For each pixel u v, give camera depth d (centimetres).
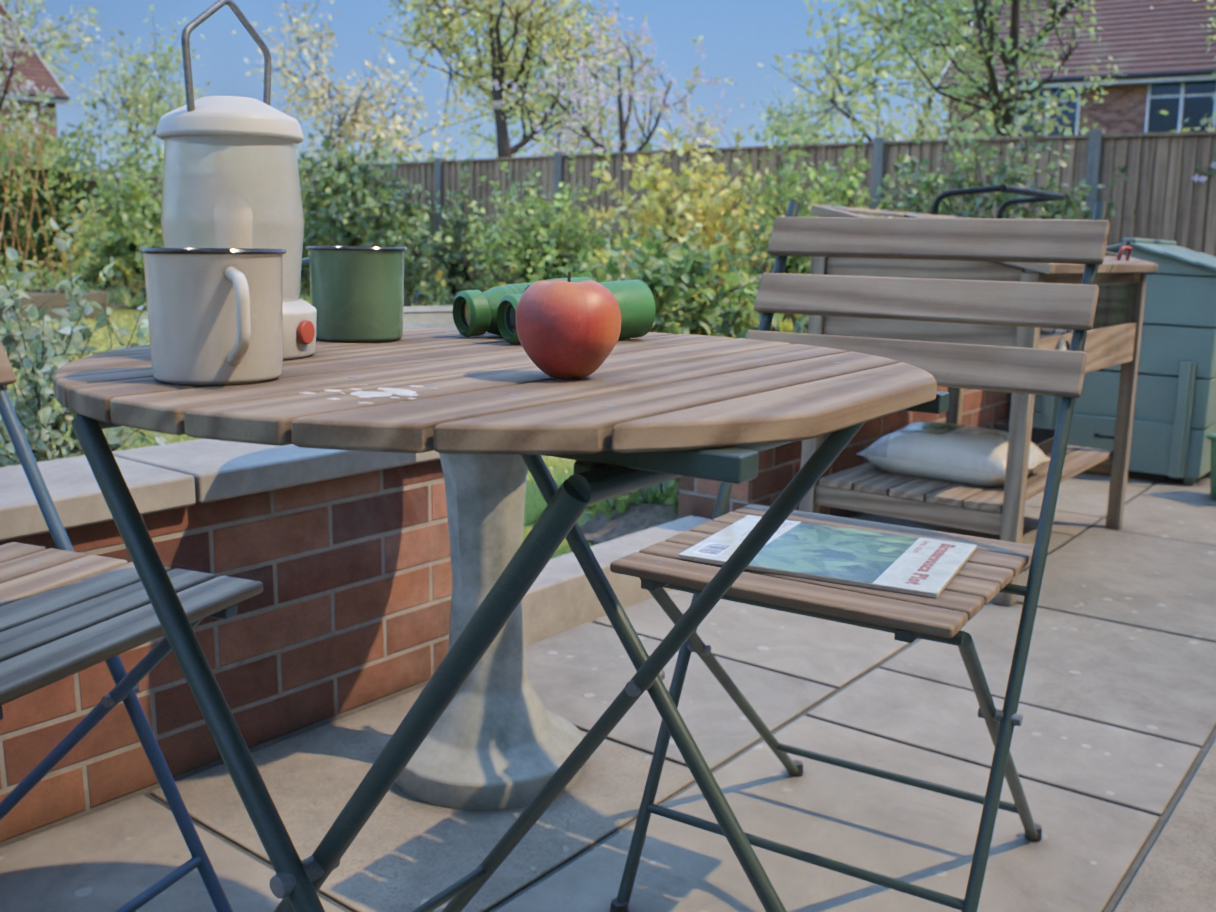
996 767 121.2
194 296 67.4
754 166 1068.6
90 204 1494.2
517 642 171.2
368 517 194.5
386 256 98.3
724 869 148.5
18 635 97.0
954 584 116.8
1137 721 196.9
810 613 118.1
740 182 1080.9
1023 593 125.6
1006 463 256.5
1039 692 209.9
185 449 183.8
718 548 127.2
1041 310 132.7
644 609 255.3
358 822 73.6
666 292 352.9
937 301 139.5
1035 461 288.4
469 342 100.9
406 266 1220.5
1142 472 408.5
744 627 244.2
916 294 141.2
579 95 1509.3
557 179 1212.5
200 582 114.3
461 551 166.9
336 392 66.9
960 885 145.0
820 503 288.6
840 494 284.7
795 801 167.3
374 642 199.2
